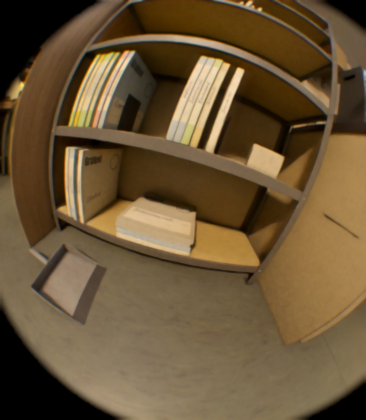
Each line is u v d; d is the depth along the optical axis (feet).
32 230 0.592
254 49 1.111
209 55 0.786
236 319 1.167
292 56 0.923
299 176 1.637
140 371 0.349
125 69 0.616
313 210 1.291
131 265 1.401
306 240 1.279
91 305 0.681
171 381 0.351
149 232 1.290
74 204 1.025
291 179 1.800
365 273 0.480
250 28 0.635
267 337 0.947
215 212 2.397
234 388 0.344
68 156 0.823
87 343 0.321
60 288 0.561
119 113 0.967
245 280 1.822
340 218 0.910
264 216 2.287
